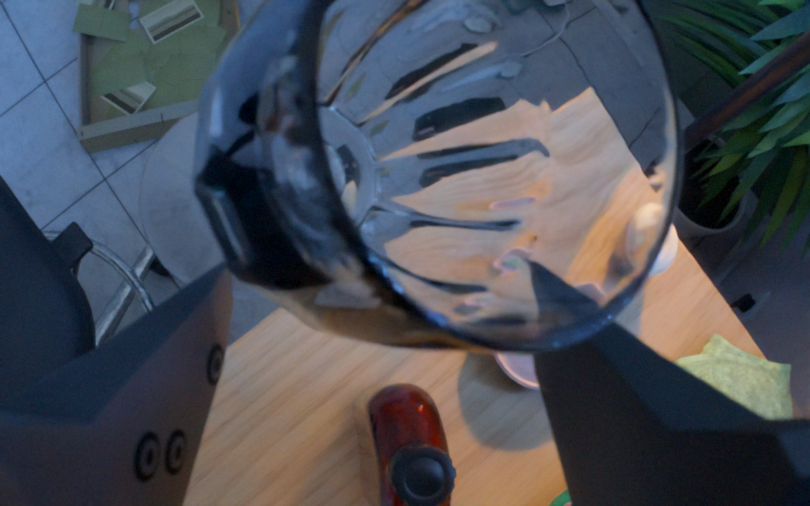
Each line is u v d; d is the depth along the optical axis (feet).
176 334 0.315
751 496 0.182
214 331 0.370
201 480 1.513
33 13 4.417
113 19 4.416
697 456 0.218
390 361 1.658
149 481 0.287
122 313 3.703
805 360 2.522
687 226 4.040
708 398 0.262
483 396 1.670
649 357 0.298
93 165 4.209
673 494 0.234
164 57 4.419
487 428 1.651
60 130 4.231
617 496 0.284
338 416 1.605
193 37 4.491
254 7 4.681
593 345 0.310
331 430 1.594
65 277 1.910
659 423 0.247
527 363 1.681
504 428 1.657
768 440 0.177
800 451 0.166
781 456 0.168
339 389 1.622
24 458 0.186
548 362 0.372
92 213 4.130
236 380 1.589
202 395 0.356
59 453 0.208
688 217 4.035
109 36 4.360
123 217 4.158
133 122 4.053
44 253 1.903
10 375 1.746
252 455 1.549
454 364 1.679
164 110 4.104
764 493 0.175
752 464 0.184
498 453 1.638
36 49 4.349
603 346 0.309
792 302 3.163
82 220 4.108
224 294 0.394
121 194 4.193
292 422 1.584
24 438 0.186
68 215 4.100
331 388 1.619
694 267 1.853
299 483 1.549
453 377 1.671
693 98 4.709
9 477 0.176
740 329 1.829
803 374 2.438
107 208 4.155
